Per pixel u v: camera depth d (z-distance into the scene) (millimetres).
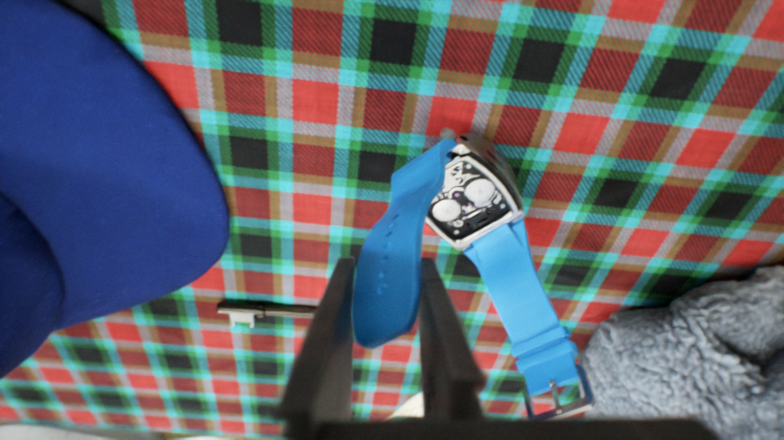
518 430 62
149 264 239
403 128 206
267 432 384
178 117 199
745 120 203
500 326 294
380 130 206
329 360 75
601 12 175
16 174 195
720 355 226
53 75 180
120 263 233
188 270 251
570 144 211
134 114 193
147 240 229
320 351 73
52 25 172
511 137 208
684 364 233
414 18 176
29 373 330
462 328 82
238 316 279
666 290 272
